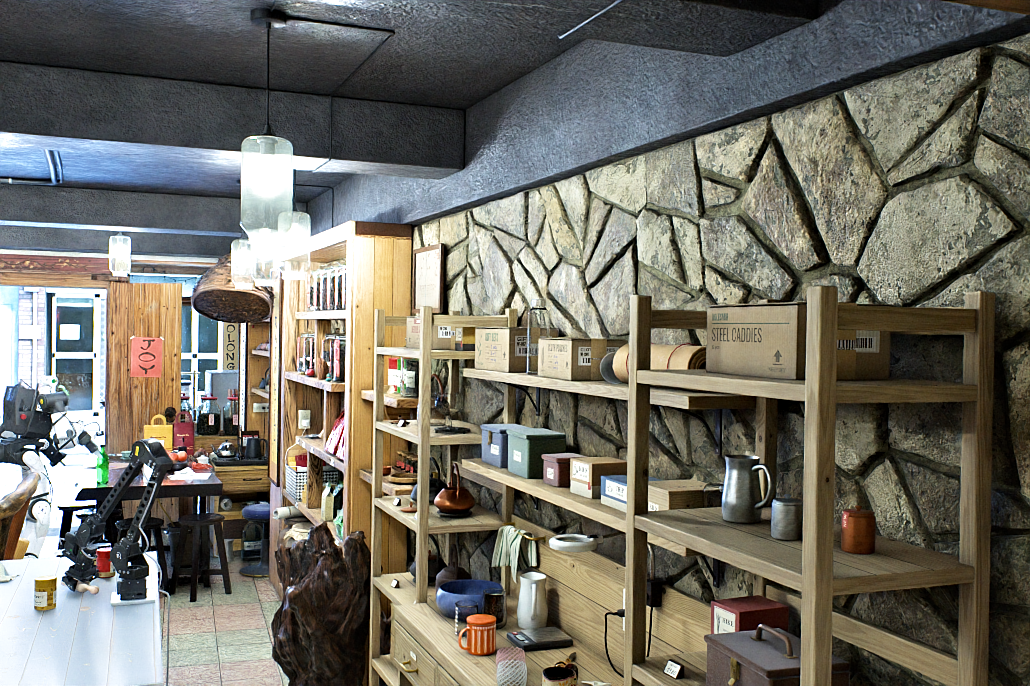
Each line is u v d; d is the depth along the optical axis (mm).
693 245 2713
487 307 4161
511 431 3362
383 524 5083
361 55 3437
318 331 6209
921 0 1886
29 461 6631
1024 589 1741
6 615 3505
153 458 3635
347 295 5083
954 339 1878
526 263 3774
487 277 4115
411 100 4098
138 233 8784
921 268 1946
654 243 2881
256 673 5451
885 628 2018
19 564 4238
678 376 2033
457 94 3979
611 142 3021
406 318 4323
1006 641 1770
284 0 2876
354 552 4602
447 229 4627
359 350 5020
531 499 3732
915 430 1958
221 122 3872
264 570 7593
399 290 5090
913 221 1968
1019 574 1749
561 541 2653
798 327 1817
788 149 2320
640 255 2946
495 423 4018
